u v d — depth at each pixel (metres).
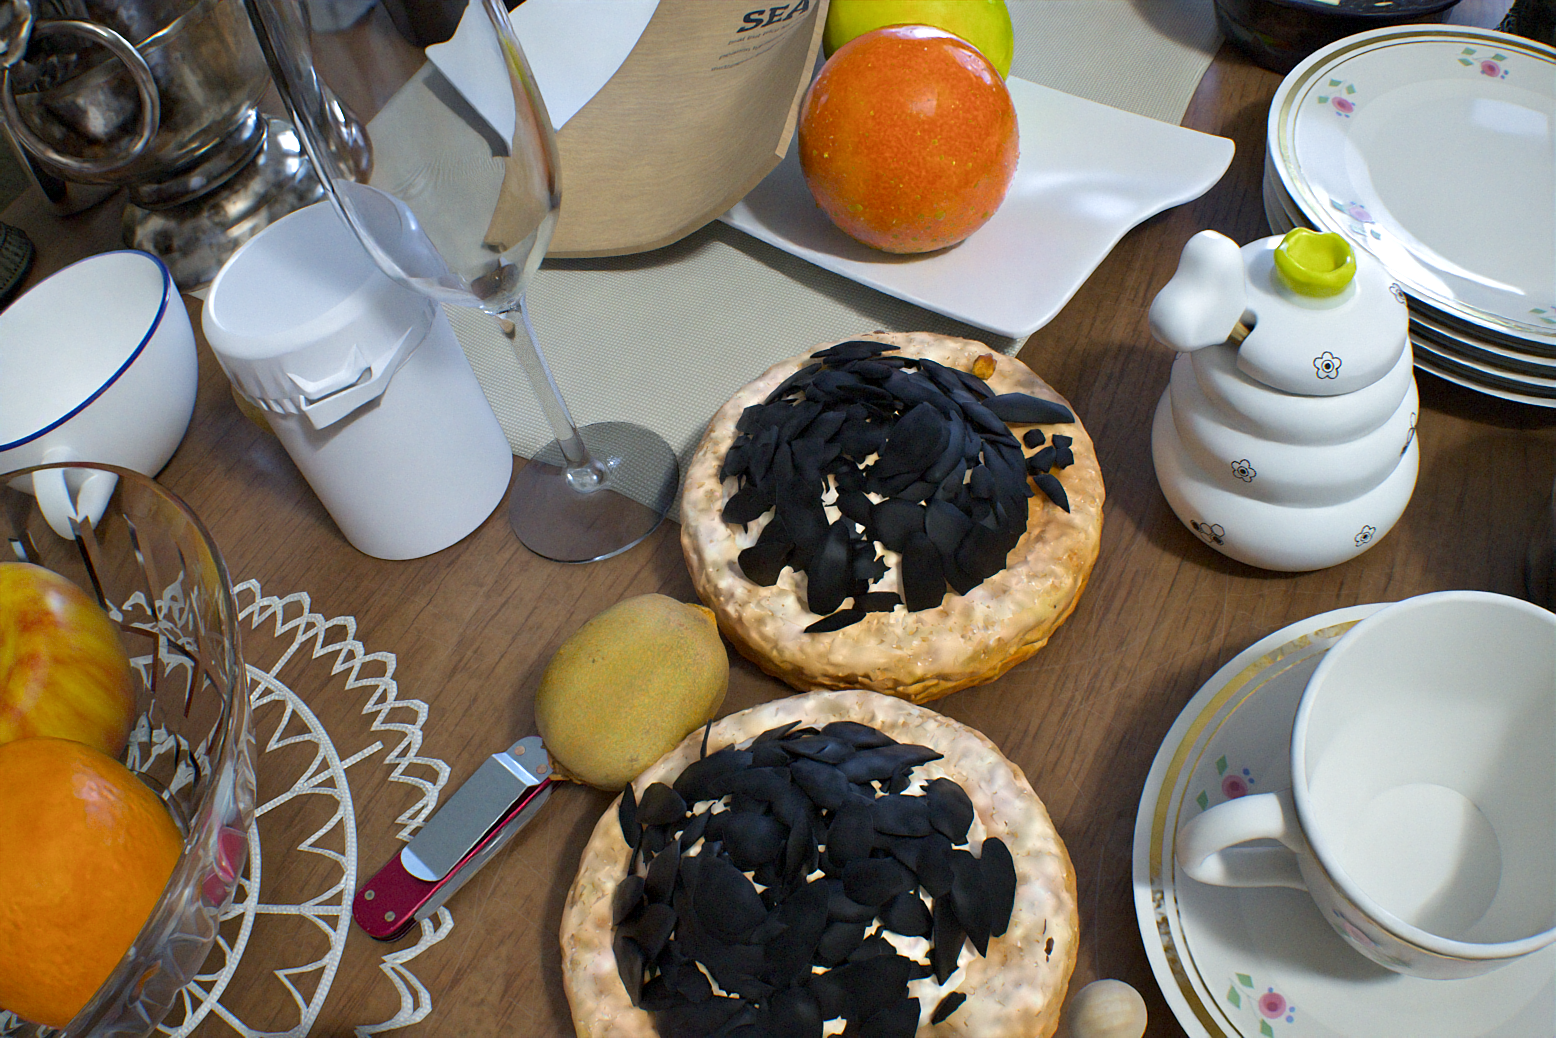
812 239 0.450
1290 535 0.311
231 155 0.537
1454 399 0.360
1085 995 0.170
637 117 0.525
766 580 0.329
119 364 0.485
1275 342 0.287
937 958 0.246
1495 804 0.255
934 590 0.317
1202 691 0.294
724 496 0.350
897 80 0.383
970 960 0.252
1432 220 0.368
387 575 0.402
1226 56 0.505
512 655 0.370
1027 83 0.487
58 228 0.624
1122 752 0.310
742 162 0.437
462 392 0.383
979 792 0.278
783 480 0.328
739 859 0.255
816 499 0.322
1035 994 0.245
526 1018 0.294
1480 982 0.236
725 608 0.334
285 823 0.345
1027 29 0.544
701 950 0.251
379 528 0.391
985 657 0.315
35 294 0.460
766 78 0.482
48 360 0.472
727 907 0.248
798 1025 0.242
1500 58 0.410
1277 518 0.311
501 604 0.384
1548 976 0.228
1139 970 0.272
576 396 0.438
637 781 0.303
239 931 0.323
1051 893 0.258
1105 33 0.531
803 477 0.323
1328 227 0.360
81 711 0.304
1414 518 0.335
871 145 0.387
